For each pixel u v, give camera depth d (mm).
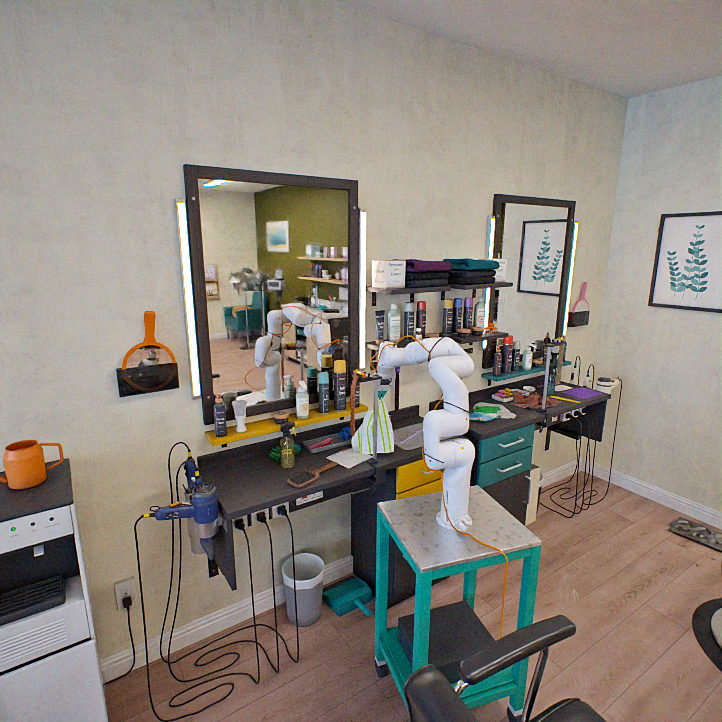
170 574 1995
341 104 1998
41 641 1383
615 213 3290
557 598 2385
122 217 1630
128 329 1712
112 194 1600
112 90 1541
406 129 2205
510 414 2599
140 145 1616
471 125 2419
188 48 1638
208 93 1702
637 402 3327
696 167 2852
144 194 1653
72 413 1666
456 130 2371
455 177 2430
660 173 3021
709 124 2770
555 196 2909
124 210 1629
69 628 1421
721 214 2759
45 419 1623
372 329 2329
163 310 1766
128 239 1654
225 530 1691
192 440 1930
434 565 1434
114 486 1795
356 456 2083
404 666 1748
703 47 2321
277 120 1861
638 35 2192
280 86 1840
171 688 1892
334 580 2506
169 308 1776
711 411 2948
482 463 2407
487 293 2692
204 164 1743
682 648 2091
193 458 1948
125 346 1718
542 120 2707
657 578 2532
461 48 2287
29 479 1416
